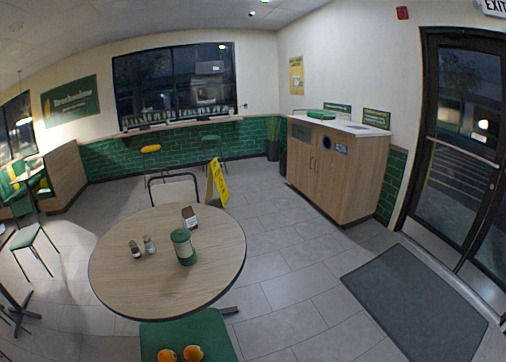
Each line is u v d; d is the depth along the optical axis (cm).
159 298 59.6
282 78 367.8
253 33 332.4
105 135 325.6
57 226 209.3
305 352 89.9
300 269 157.1
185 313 54.9
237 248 84.4
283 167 322.5
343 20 179.2
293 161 273.9
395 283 121.7
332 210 203.8
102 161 340.4
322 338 97.0
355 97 206.6
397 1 100.4
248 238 200.0
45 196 218.9
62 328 82.4
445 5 56.3
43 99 245.6
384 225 192.4
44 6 69.5
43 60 188.9
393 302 106.4
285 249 181.6
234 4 211.3
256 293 138.4
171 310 55.4
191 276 70.1
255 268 162.6
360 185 178.9
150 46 290.2
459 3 41.5
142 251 82.0
